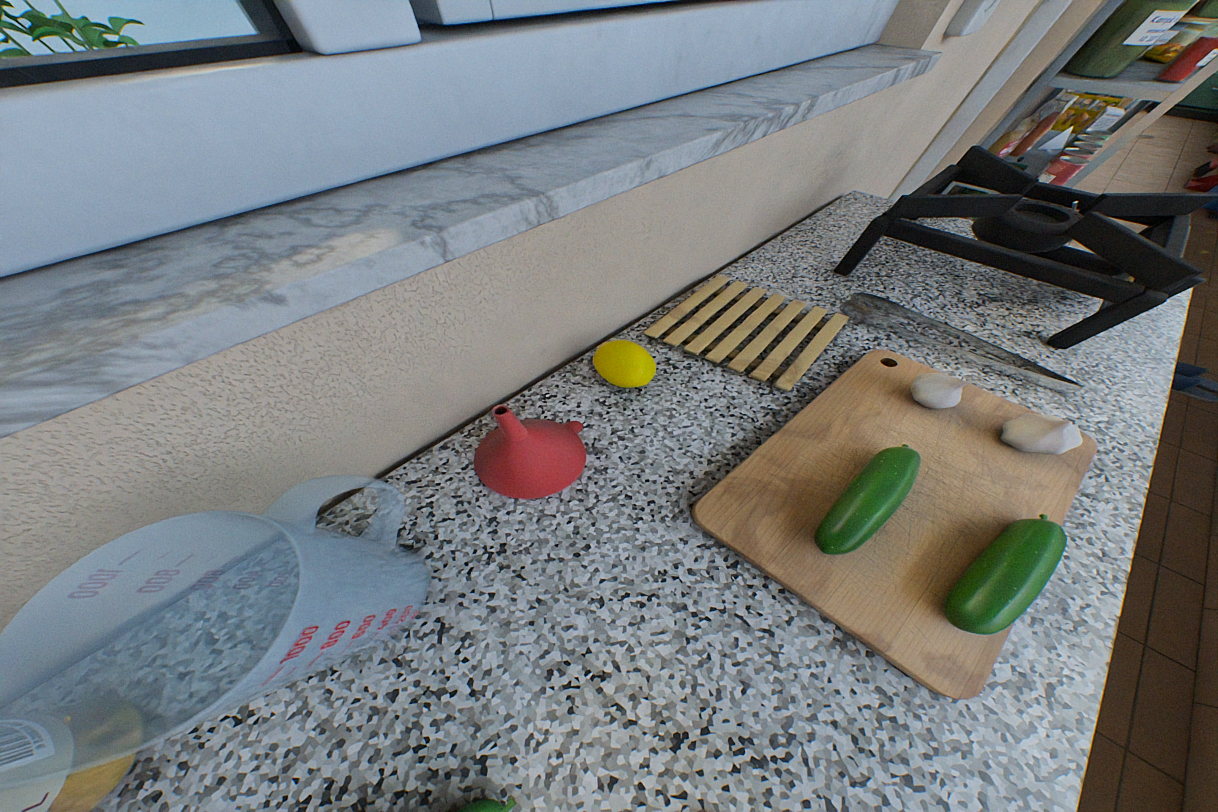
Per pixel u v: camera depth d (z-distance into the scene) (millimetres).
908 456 279
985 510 286
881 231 433
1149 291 350
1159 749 819
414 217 183
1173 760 808
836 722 220
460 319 259
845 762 210
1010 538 253
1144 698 873
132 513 199
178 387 171
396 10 166
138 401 164
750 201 437
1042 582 229
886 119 551
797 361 386
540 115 244
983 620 218
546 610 254
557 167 222
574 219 265
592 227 283
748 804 199
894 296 475
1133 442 345
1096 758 808
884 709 224
